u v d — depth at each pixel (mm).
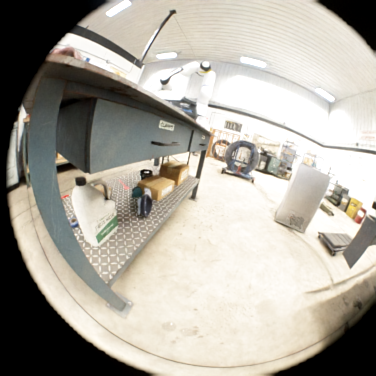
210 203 1604
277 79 4658
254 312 389
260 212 1677
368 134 1869
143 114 267
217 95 5445
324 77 2727
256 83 4951
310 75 3220
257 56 3633
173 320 297
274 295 498
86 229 271
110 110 164
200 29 2453
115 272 260
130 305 285
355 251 260
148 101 251
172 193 973
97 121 145
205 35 2821
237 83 5111
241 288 563
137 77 2272
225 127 5838
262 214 1629
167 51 4087
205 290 522
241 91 5210
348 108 2833
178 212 1230
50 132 60
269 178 4755
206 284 564
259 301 464
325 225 1599
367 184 1992
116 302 216
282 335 187
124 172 1758
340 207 2961
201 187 2059
